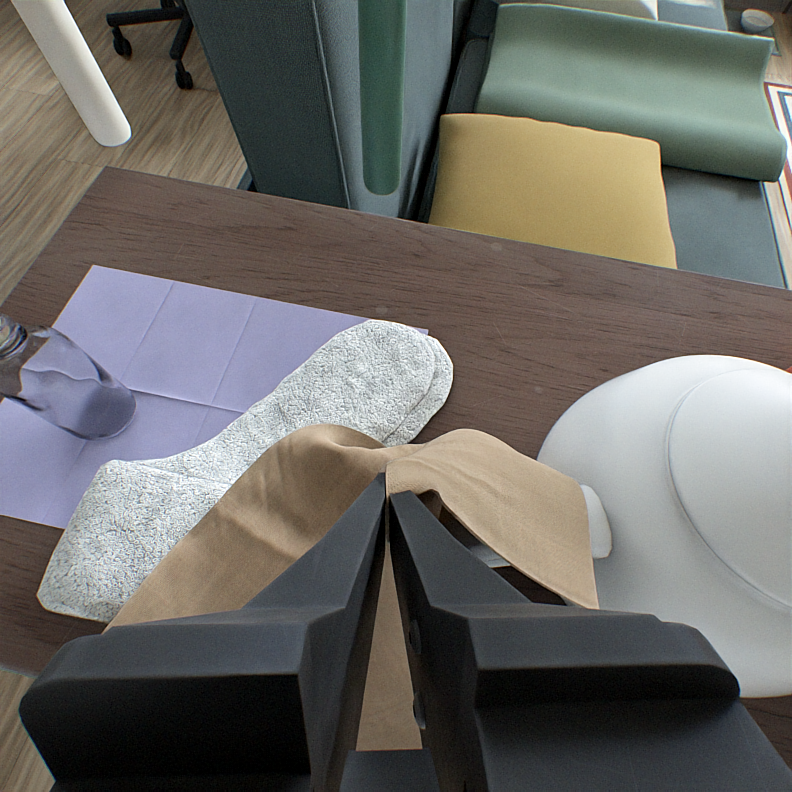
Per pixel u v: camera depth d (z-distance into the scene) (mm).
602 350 307
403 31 177
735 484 137
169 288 313
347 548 85
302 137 463
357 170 530
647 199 687
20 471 253
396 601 146
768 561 130
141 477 221
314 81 415
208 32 392
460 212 669
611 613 51
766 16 1963
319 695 55
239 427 254
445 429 276
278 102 435
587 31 986
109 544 205
